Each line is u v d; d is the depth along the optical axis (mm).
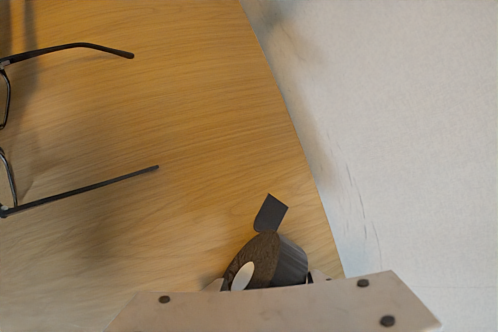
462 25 247
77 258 186
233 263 228
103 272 192
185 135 245
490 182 278
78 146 205
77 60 216
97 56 225
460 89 288
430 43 304
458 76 284
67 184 195
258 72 292
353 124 492
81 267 186
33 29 198
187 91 255
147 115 235
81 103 212
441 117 330
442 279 377
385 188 463
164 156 234
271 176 270
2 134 174
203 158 247
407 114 383
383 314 90
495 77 233
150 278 207
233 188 252
